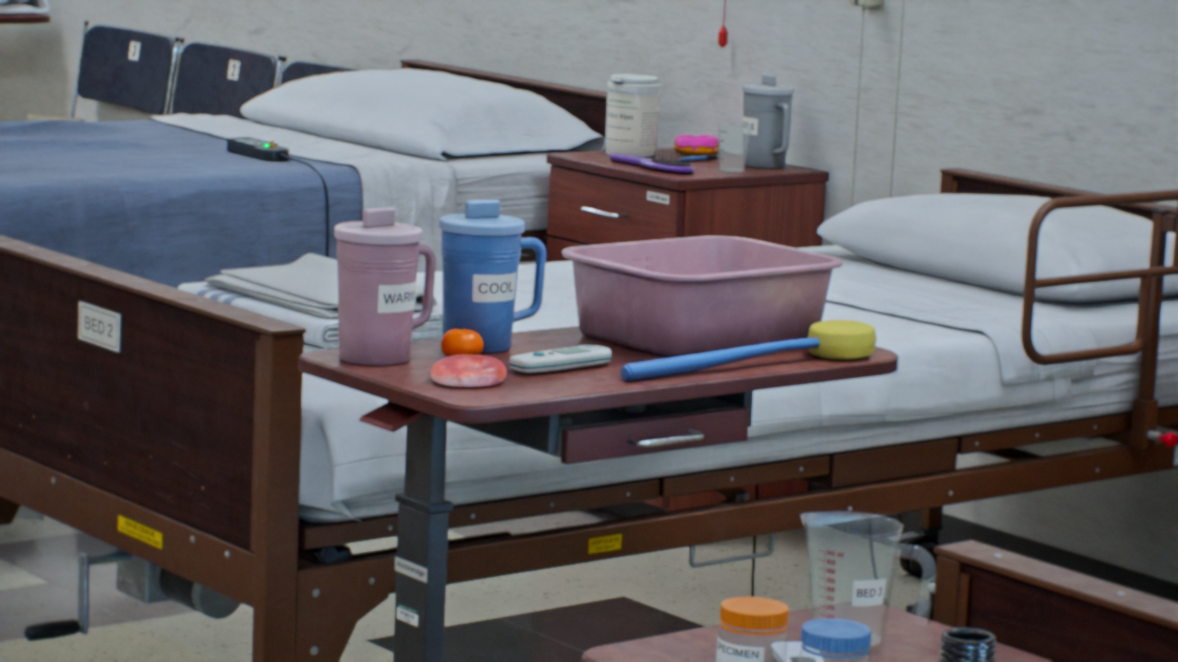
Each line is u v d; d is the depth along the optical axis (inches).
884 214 215.91
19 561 231.55
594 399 145.56
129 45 337.66
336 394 162.03
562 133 264.75
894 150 244.12
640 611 225.89
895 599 232.59
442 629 149.92
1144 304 192.90
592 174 249.72
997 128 236.55
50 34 353.95
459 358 147.29
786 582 236.10
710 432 152.08
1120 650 111.11
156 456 164.82
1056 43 231.03
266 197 239.13
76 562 232.06
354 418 158.99
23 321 175.62
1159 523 226.60
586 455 147.19
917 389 184.18
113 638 212.47
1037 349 190.56
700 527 175.37
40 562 231.56
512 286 154.31
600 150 265.97
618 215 245.68
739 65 259.68
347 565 159.65
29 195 226.48
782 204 248.46
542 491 168.13
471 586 230.63
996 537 239.78
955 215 211.99
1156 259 195.47
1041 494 235.84
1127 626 110.75
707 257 166.73
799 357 157.32
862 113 248.28
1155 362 196.92
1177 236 194.09
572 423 154.56
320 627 159.23
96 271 169.34
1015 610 115.14
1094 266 202.27
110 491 169.43
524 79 276.17
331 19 307.86
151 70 333.26
